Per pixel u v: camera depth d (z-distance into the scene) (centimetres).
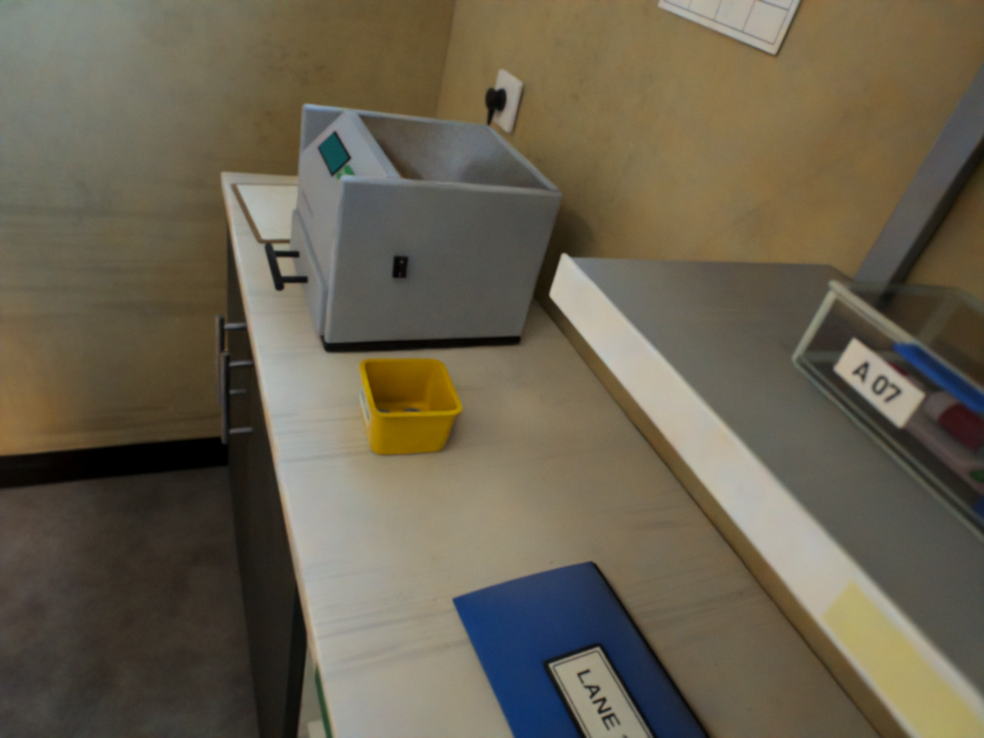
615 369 40.8
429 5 131.9
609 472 77.9
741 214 69.2
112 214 133.0
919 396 32.7
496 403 83.8
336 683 50.6
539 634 55.3
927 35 51.5
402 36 133.4
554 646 54.5
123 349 151.2
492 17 118.9
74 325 143.6
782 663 61.3
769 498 30.4
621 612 59.8
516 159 91.3
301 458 68.7
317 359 82.9
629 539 69.8
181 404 165.9
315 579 57.5
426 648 54.6
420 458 72.7
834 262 59.6
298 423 72.8
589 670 53.3
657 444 83.3
